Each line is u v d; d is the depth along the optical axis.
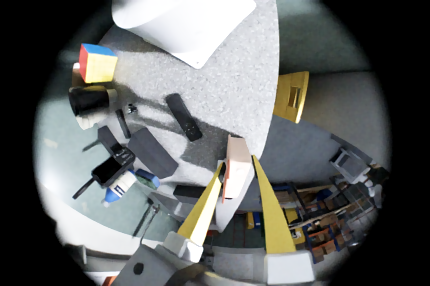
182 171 0.217
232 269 1.148
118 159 0.174
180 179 0.241
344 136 0.176
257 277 0.829
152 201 0.518
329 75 0.187
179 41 0.054
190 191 0.231
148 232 0.406
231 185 0.116
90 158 0.172
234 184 0.114
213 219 0.455
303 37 0.093
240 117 0.123
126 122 0.164
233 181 0.110
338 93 0.171
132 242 0.259
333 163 0.871
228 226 2.329
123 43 0.065
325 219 0.594
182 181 0.245
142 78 0.106
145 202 0.451
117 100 0.134
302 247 0.991
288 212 2.051
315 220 0.673
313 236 1.099
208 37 0.058
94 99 0.075
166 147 0.181
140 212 0.392
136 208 0.371
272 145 1.074
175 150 0.180
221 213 0.363
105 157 0.239
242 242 1.816
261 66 0.080
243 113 0.119
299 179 1.337
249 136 0.136
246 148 0.107
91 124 0.113
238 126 0.131
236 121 0.127
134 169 0.289
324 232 0.983
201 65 0.089
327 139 0.803
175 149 0.179
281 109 0.447
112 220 0.207
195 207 0.057
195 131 0.138
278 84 0.419
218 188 0.082
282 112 0.444
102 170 0.128
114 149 0.196
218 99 0.115
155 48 0.079
